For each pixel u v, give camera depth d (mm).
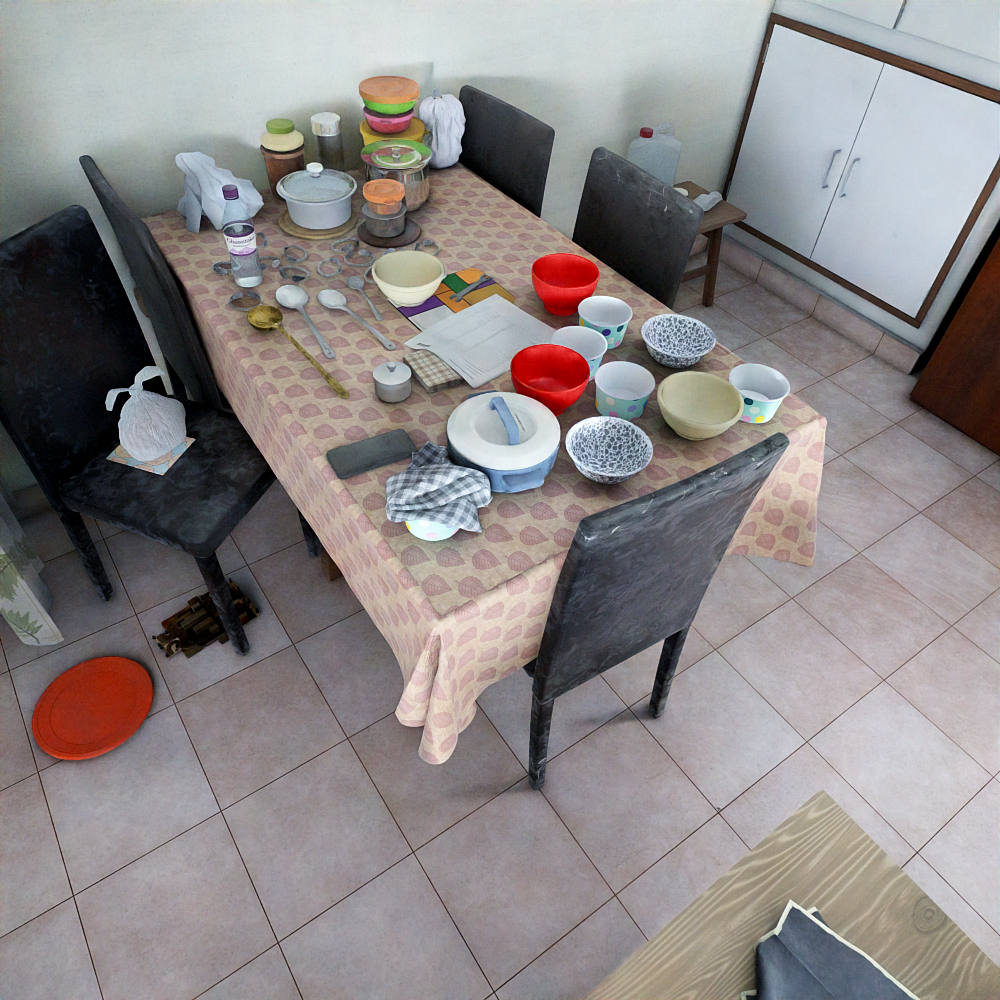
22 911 1492
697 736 1810
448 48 2149
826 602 2102
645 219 1812
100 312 1657
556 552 1215
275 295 1668
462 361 1547
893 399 2746
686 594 1452
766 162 3012
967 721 1870
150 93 1796
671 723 1830
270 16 1839
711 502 1151
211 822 1624
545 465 1268
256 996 1413
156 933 1476
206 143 1937
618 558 1137
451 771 1724
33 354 1531
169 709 1797
